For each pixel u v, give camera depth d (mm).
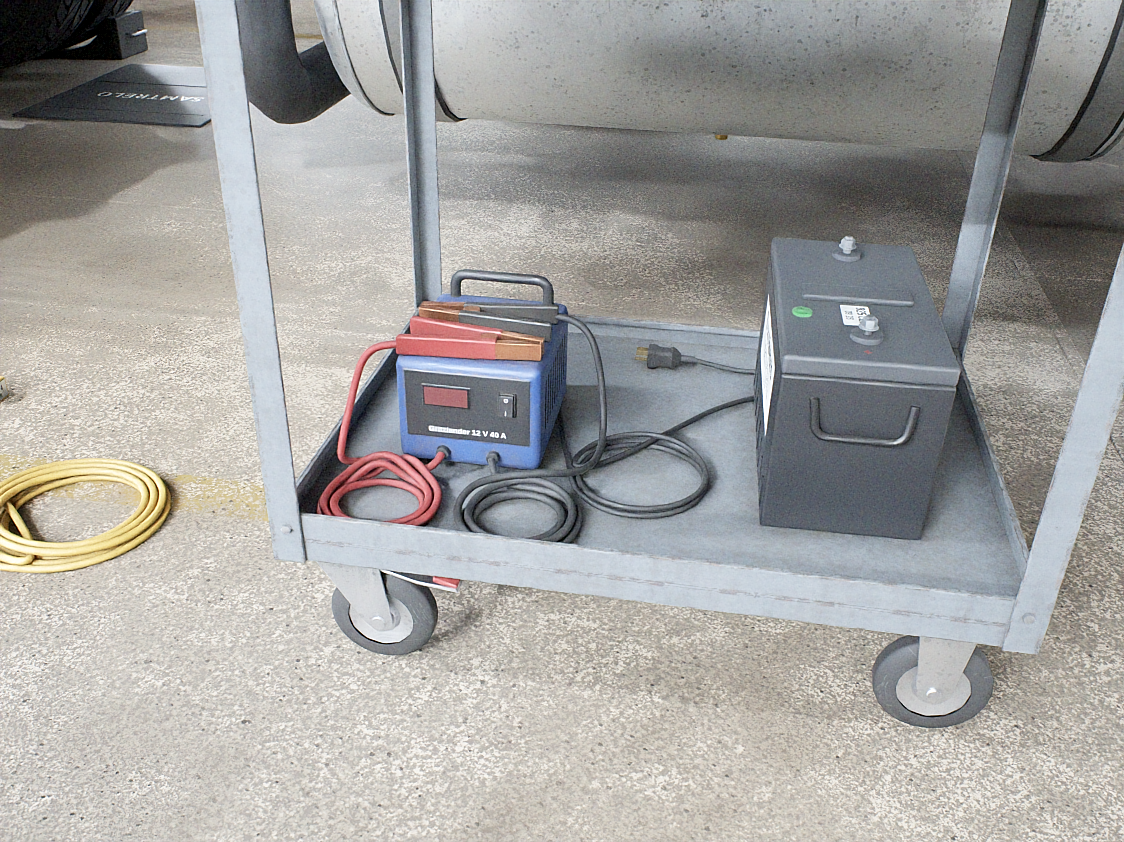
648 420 1373
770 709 1205
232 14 869
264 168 2916
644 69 1687
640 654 1279
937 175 2991
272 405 1054
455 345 1195
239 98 903
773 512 1163
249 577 1389
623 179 2899
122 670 1237
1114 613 1363
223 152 930
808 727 1183
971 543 1157
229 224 964
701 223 2606
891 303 1169
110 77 3767
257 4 1678
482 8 1648
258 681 1226
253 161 930
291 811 1070
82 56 4077
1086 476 946
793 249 1308
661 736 1167
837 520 1157
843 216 2673
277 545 1143
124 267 2287
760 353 1368
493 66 1731
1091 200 2825
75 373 1866
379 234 2493
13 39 3675
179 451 1652
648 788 1105
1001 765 1141
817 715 1199
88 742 1142
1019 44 1306
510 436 1226
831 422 1097
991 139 1366
